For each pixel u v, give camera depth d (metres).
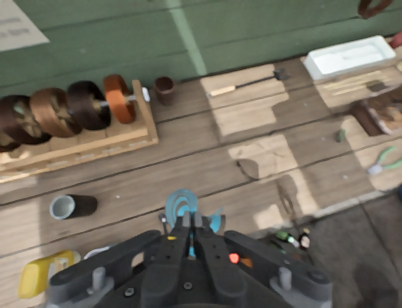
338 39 0.729
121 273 0.088
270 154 0.613
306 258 1.286
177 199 0.228
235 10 0.483
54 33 0.410
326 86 0.706
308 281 0.073
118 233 0.522
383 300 1.221
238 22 0.521
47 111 0.420
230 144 0.620
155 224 0.533
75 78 0.544
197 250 0.116
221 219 0.242
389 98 0.624
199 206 0.553
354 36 0.741
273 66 0.732
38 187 0.555
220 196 0.565
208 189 0.570
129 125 0.607
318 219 1.374
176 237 0.098
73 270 0.074
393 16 0.691
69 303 0.068
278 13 0.530
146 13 0.428
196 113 0.657
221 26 0.517
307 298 0.073
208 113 0.655
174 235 0.110
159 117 0.643
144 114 0.517
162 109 0.653
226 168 0.593
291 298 0.073
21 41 0.405
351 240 1.332
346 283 1.246
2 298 0.466
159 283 0.061
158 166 0.587
